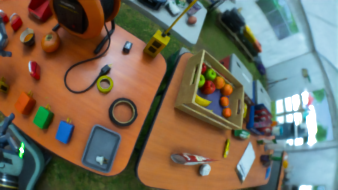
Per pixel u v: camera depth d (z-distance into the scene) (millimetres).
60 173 637
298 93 2526
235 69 1162
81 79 382
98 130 379
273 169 2179
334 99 1491
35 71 247
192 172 548
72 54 373
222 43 2521
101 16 277
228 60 1238
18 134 378
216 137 694
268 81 3639
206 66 715
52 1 198
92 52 423
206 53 624
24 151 375
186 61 696
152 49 532
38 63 282
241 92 759
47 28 308
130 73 501
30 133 224
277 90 3201
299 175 1544
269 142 912
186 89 564
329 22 1083
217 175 634
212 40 2310
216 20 2686
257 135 1031
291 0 1697
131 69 507
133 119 443
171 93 591
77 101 359
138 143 1136
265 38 2995
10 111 183
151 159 461
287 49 2888
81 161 300
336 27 952
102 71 412
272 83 3185
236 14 2279
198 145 608
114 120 403
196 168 567
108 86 438
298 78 2668
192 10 789
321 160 1272
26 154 379
